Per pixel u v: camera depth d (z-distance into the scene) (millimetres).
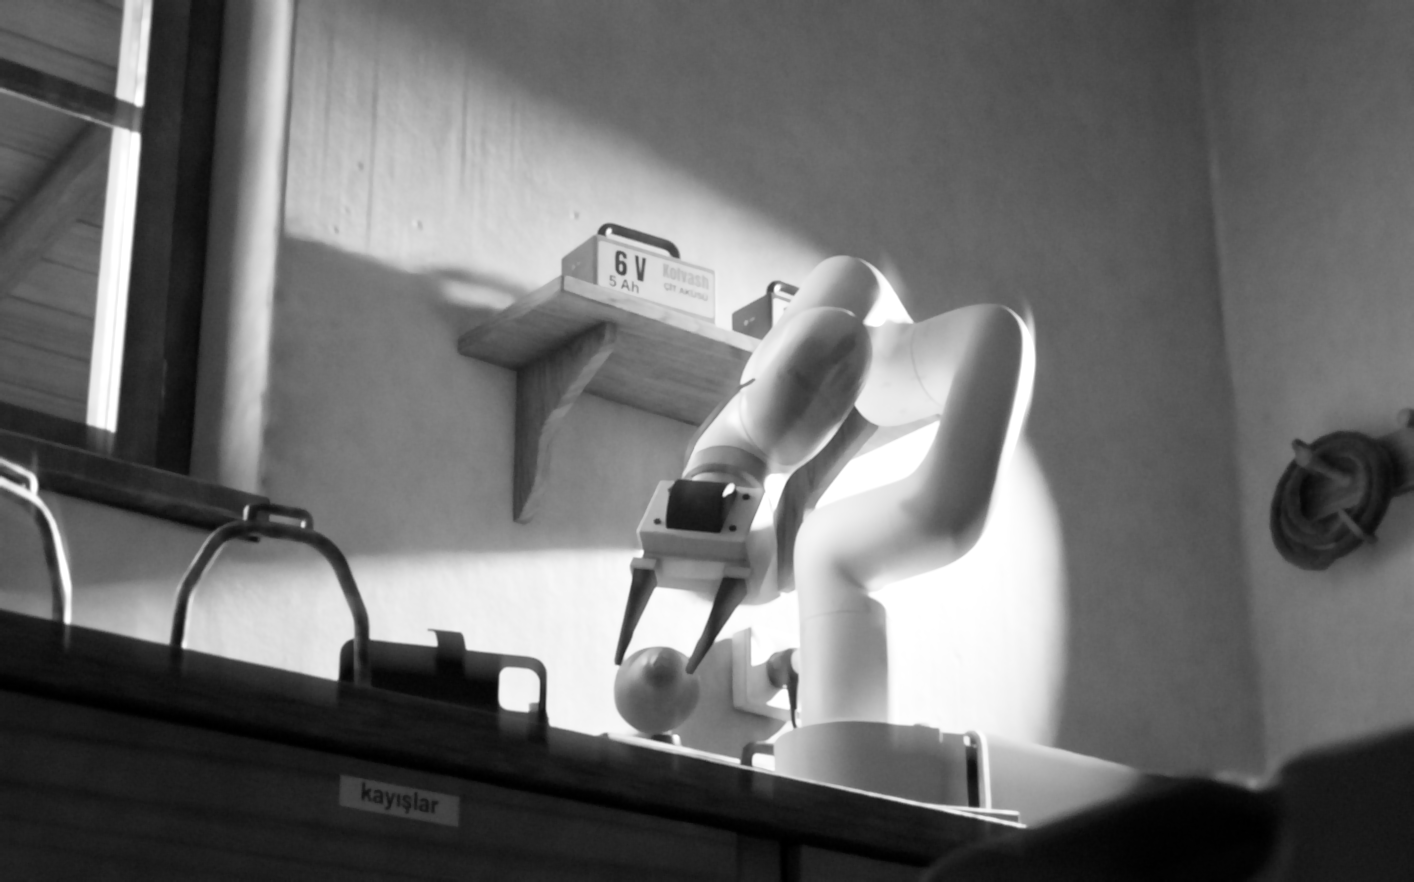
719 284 2875
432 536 2527
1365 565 3167
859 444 2748
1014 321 2246
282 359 2481
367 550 2475
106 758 1571
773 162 2989
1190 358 3369
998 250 3194
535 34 2817
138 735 1589
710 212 2900
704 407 2738
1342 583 3188
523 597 2574
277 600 2396
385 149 2639
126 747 1582
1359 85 3355
